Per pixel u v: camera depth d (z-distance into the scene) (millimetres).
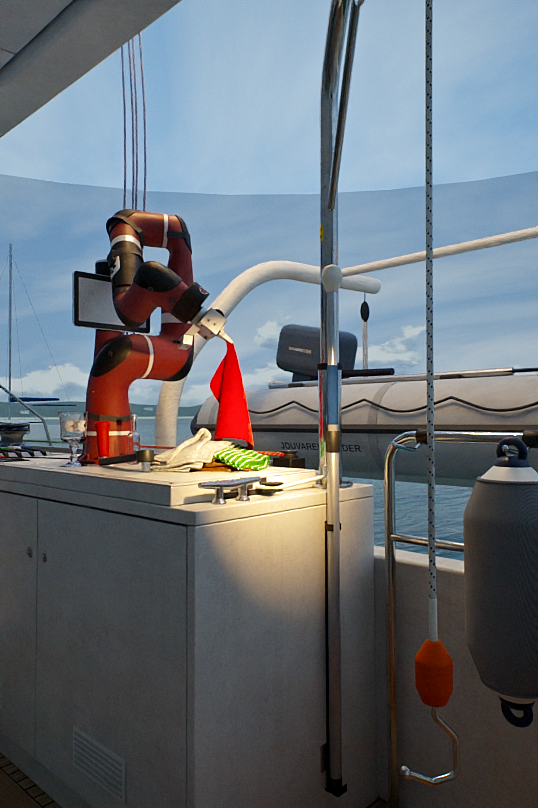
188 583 1178
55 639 1539
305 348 3631
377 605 1589
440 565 1478
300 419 2838
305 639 1393
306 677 1393
